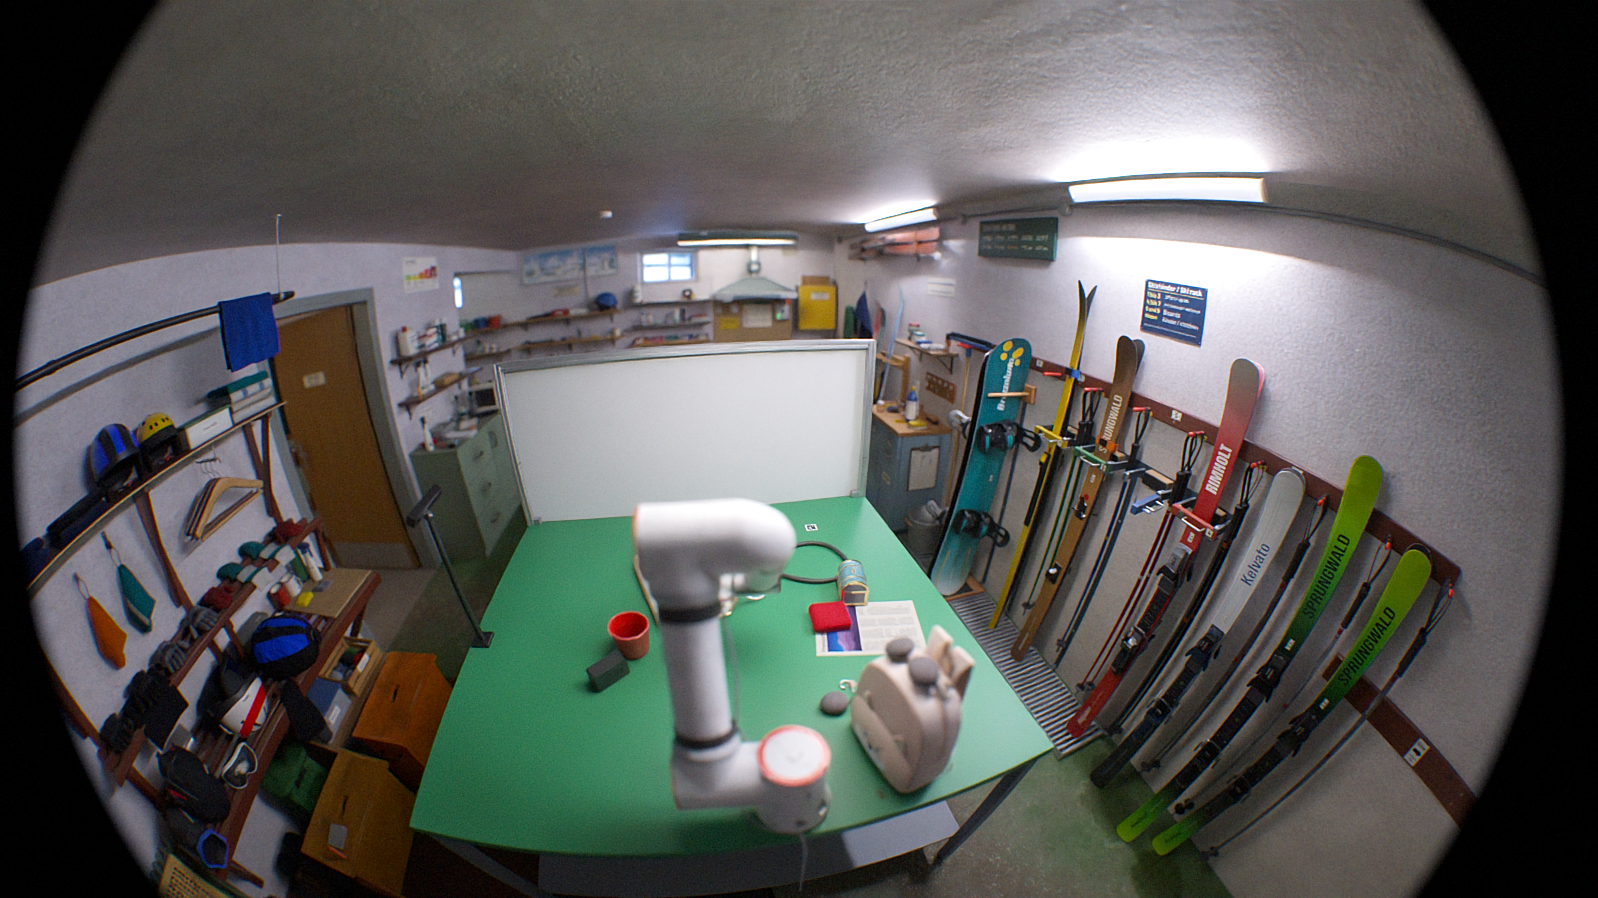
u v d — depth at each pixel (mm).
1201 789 779
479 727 732
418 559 2574
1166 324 1225
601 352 1426
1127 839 904
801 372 1638
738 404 1630
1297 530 725
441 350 2785
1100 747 1381
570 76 684
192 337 538
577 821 581
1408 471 326
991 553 2505
